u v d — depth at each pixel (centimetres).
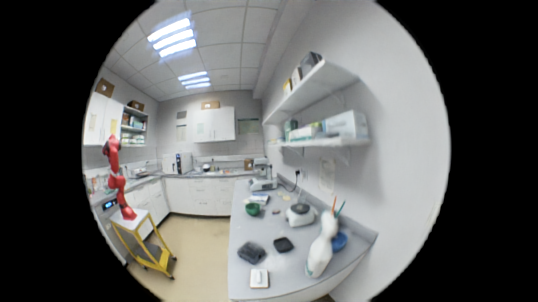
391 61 12.7
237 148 248.1
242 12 51.6
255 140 255.8
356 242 27.5
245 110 251.1
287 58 99.8
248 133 252.9
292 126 85.0
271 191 110.7
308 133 52.0
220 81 195.9
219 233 142.0
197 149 229.8
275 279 20.2
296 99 65.3
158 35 34.9
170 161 162.7
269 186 113.8
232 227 53.8
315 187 76.7
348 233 35.8
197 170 208.3
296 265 26.1
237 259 30.4
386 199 23.6
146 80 100.1
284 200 88.5
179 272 41.8
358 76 32.4
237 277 20.6
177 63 105.0
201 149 231.7
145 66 68.7
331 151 60.4
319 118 69.1
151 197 115.0
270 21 68.4
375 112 29.7
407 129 15.9
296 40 73.0
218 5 34.0
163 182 159.8
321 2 20.4
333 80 39.0
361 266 18.9
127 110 83.2
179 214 171.1
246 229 52.7
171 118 213.5
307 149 87.2
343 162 51.1
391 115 22.3
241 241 42.6
